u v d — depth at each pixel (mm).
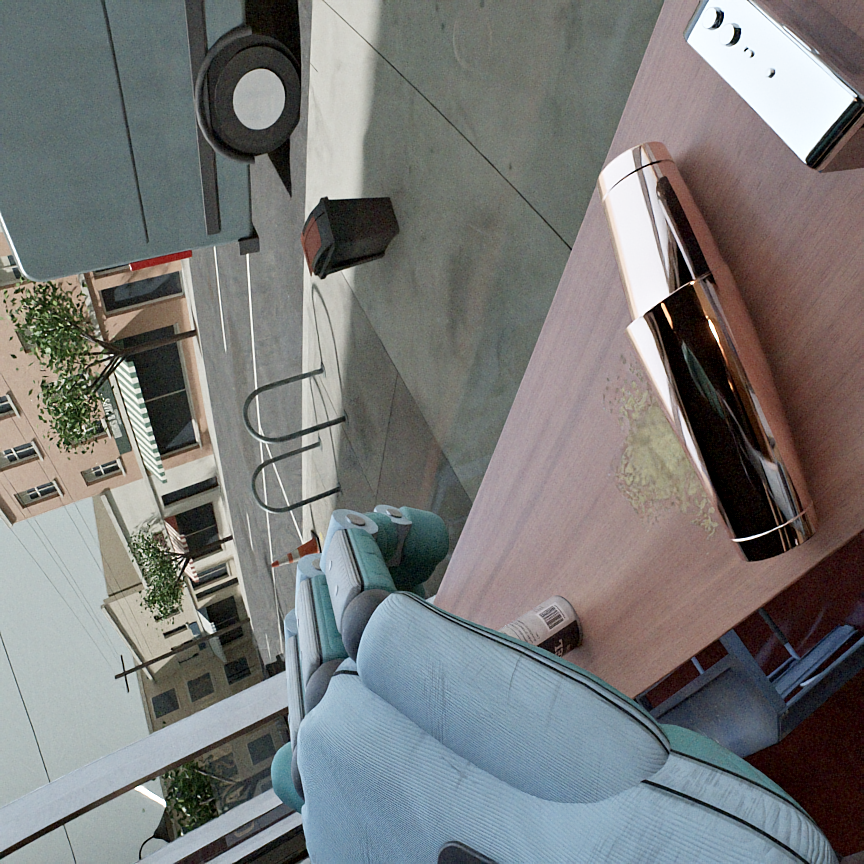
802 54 235
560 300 564
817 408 348
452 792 91
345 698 108
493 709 91
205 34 3319
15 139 3135
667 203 358
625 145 438
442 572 3712
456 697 94
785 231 338
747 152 347
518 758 87
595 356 538
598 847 78
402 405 3632
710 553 462
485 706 91
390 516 161
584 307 535
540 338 609
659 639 545
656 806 77
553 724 87
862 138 241
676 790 78
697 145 379
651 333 364
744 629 1606
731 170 361
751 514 344
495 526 804
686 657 515
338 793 105
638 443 513
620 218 381
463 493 3151
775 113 252
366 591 114
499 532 798
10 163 3206
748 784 79
